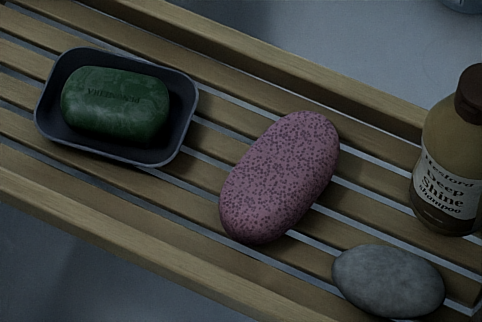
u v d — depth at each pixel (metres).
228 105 1.054
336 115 1.048
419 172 0.957
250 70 1.069
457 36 1.563
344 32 1.569
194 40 1.068
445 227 0.985
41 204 0.997
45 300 1.430
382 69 1.547
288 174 0.982
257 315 0.973
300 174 0.982
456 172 0.895
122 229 0.987
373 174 1.026
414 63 1.549
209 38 1.054
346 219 1.470
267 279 0.993
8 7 1.098
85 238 1.010
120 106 1.013
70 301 1.437
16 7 1.228
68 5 1.097
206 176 1.029
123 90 1.017
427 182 0.948
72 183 1.029
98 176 1.032
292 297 0.986
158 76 1.049
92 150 1.014
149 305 1.433
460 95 0.830
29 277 1.417
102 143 1.036
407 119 1.020
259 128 1.045
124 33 1.084
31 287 1.419
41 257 1.435
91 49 1.052
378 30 1.569
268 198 0.975
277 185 0.979
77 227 0.993
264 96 1.057
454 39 1.562
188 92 1.042
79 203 0.997
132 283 1.444
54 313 1.429
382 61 1.551
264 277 0.993
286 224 0.980
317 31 1.570
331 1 1.587
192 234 1.009
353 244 1.003
